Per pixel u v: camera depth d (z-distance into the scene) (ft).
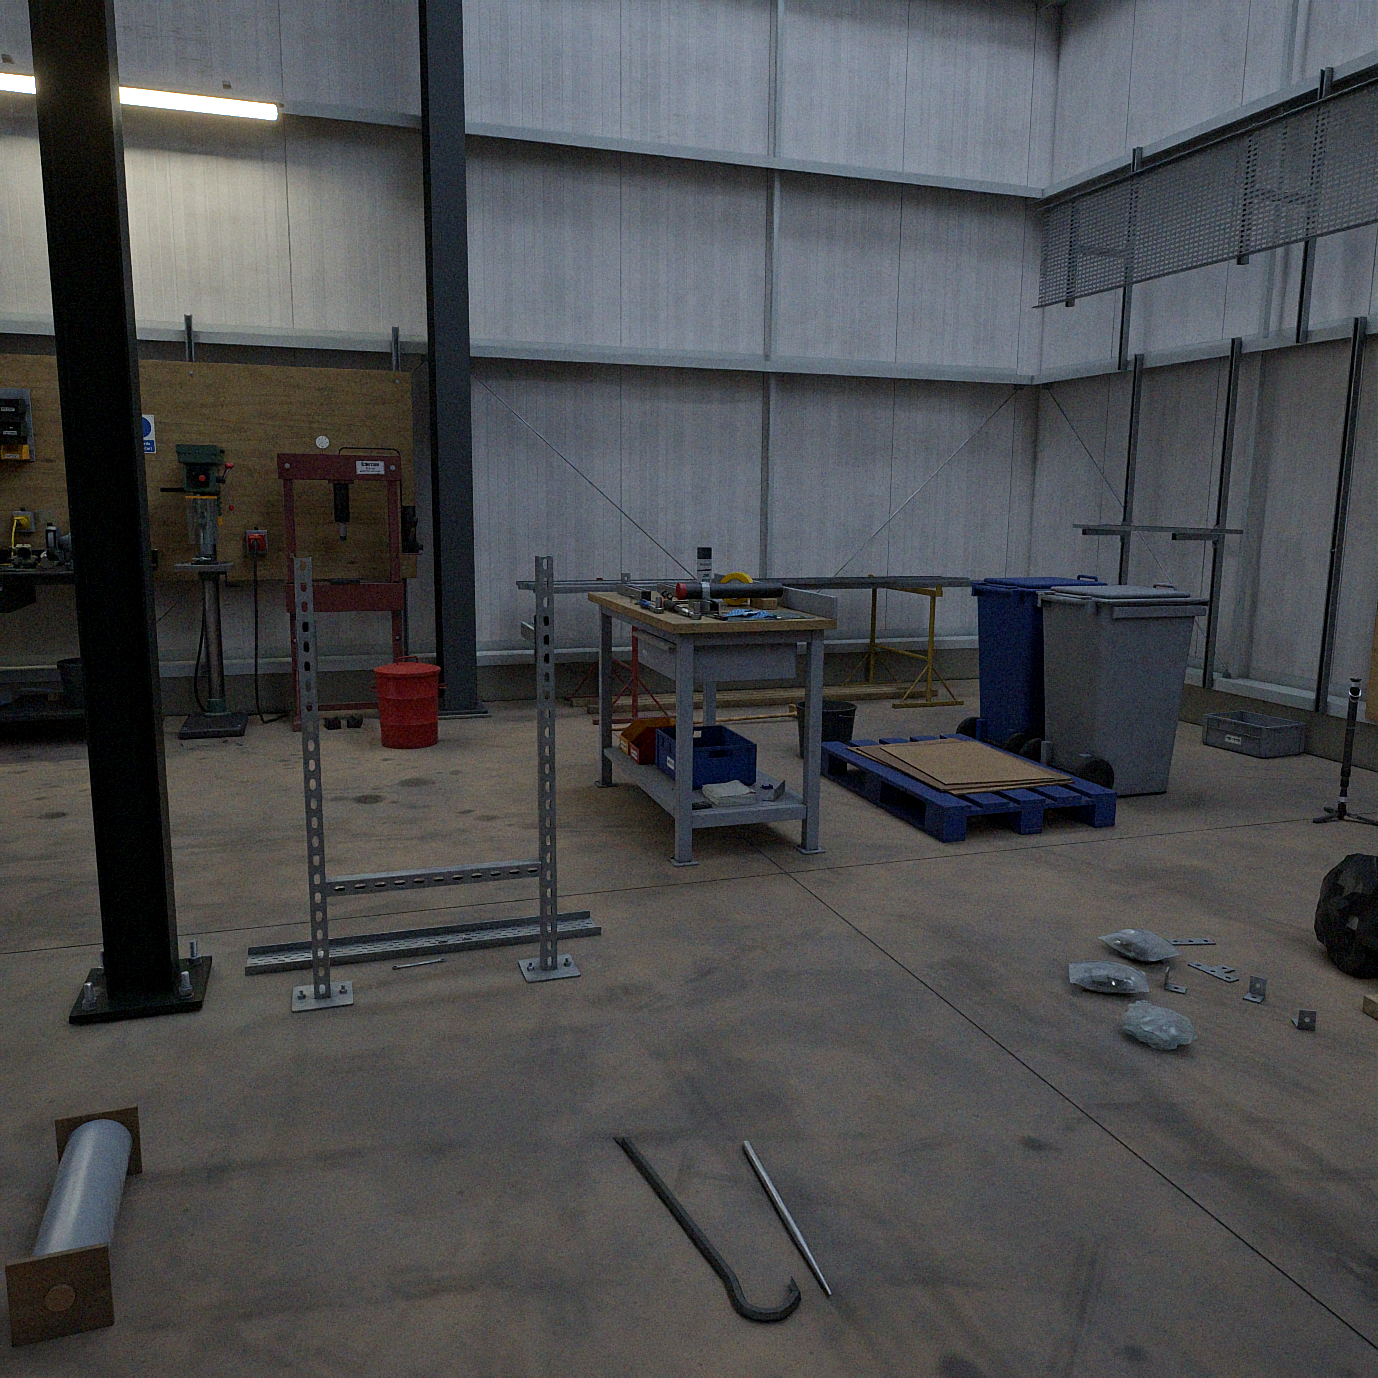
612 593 16.557
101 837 9.354
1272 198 18.007
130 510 9.118
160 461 20.887
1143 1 23.633
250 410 21.239
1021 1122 7.929
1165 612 16.112
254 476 21.442
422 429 23.096
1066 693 16.881
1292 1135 7.806
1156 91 23.385
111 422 8.975
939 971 10.450
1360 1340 5.899
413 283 22.599
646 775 15.227
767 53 24.148
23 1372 5.578
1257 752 19.368
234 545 21.520
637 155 23.612
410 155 22.209
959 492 27.321
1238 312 21.575
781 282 25.051
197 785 16.731
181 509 21.128
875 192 25.424
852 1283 6.281
